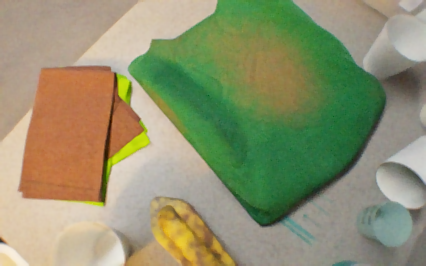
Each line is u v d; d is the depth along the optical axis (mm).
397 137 460
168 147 440
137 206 415
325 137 422
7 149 427
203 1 512
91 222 317
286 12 452
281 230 414
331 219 421
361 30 512
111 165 427
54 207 408
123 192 419
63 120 426
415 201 400
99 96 438
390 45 394
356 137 409
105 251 390
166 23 496
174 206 383
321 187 433
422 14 525
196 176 430
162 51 461
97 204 408
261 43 477
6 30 1489
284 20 461
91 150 415
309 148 419
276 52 470
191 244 326
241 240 409
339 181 436
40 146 411
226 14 490
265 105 442
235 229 412
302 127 434
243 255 403
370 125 413
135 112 444
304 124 435
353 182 437
